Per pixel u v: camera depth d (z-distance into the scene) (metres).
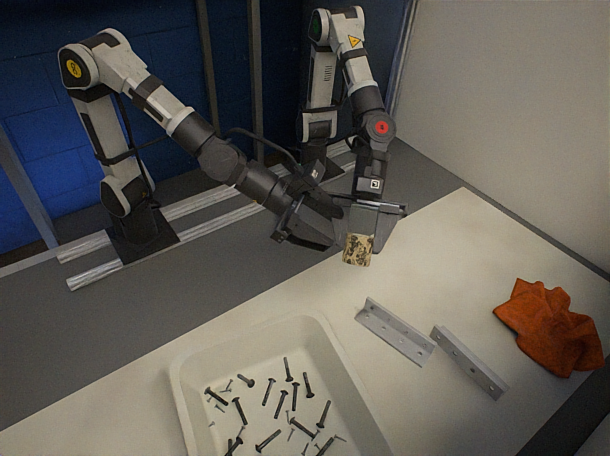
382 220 0.716
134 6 1.616
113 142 0.756
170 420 0.672
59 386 0.705
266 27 2.018
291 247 0.962
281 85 2.282
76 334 0.777
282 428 0.668
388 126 0.737
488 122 1.045
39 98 1.604
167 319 0.809
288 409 0.691
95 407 0.682
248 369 0.735
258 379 0.726
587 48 0.809
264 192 0.659
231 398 0.700
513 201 1.073
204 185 2.134
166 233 0.941
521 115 0.969
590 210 0.923
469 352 0.775
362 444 0.635
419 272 0.922
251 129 2.336
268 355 0.745
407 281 0.902
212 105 2.029
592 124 0.854
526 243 1.003
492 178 1.099
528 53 0.903
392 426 0.679
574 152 0.904
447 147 1.181
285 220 0.678
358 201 0.728
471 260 0.955
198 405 0.662
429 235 1.009
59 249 0.932
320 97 0.977
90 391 0.700
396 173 1.189
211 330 0.794
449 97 1.111
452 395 0.721
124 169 0.797
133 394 0.700
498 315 0.834
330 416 0.685
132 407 0.684
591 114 0.848
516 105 0.969
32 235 1.915
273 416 0.681
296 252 0.951
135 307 0.826
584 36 0.806
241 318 0.816
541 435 0.680
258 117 1.699
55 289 0.849
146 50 1.740
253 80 1.589
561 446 0.669
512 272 0.933
